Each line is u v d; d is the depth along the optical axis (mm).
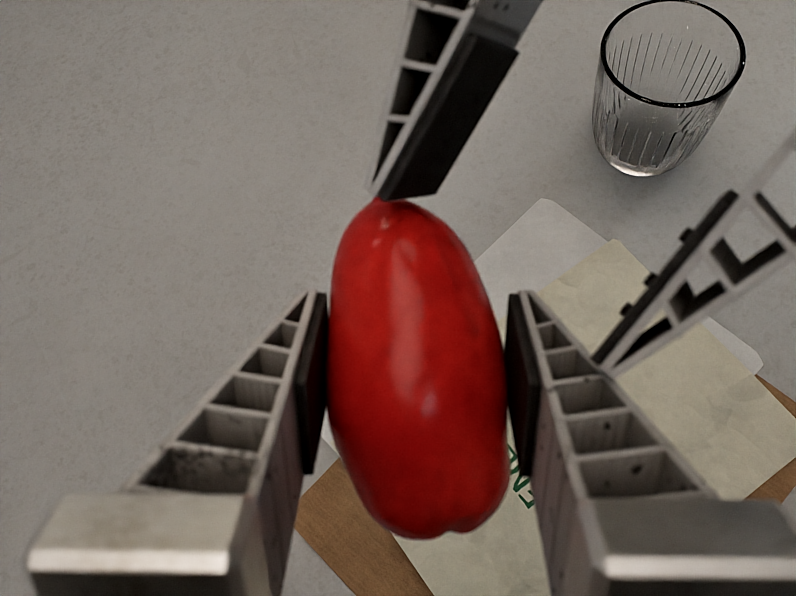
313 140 514
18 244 506
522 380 124
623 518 82
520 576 381
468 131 134
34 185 525
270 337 128
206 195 505
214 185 508
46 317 480
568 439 101
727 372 411
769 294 432
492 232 469
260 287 471
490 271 455
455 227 473
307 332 130
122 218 505
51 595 80
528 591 378
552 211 467
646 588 77
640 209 464
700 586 77
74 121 546
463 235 470
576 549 85
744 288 99
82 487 431
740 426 400
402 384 125
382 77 530
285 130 520
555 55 521
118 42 573
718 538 79
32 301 486
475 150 496
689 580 77
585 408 117
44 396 457
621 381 417
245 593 81
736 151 473
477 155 494
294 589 395
